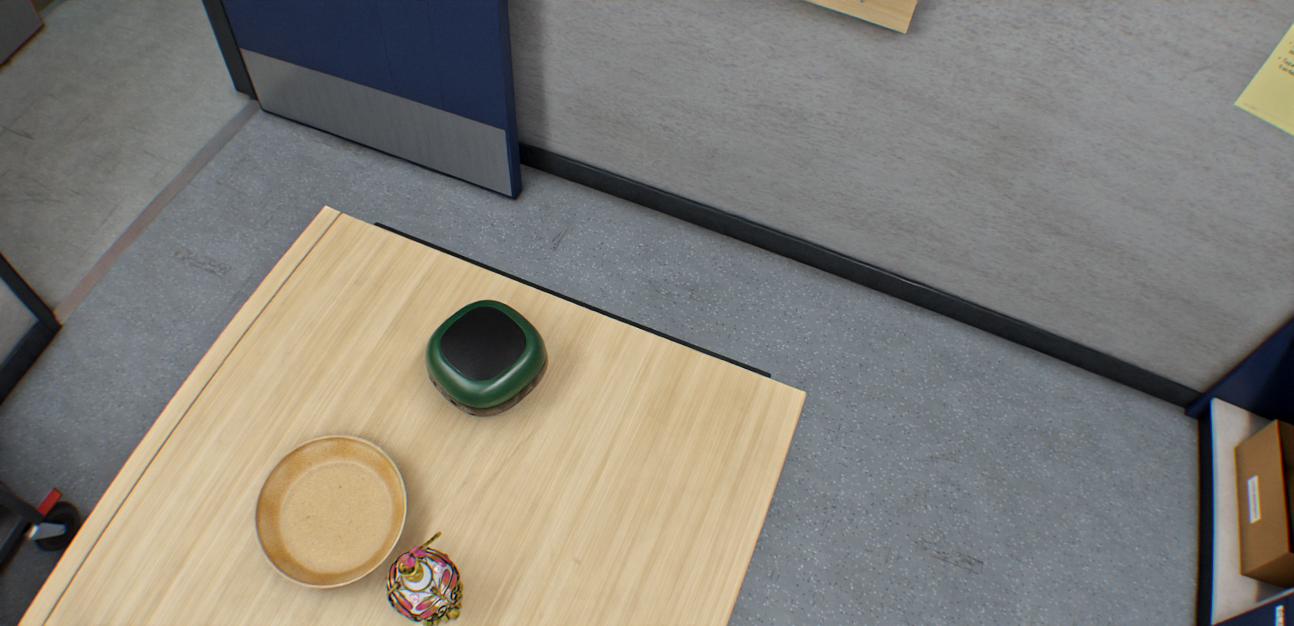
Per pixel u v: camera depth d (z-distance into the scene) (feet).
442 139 6.601
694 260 6.668
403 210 6.752
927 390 6.066
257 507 2.048
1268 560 4.525
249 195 6.729
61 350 5.557
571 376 2.497
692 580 2.129
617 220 6.869
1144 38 3.989
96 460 5.043
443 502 2.204
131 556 1.972
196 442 2.221
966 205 5.562
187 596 1.932
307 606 1.970
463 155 6.664
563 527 2.194
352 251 2.723
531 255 6.562
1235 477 5.298
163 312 5.891
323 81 6.604
